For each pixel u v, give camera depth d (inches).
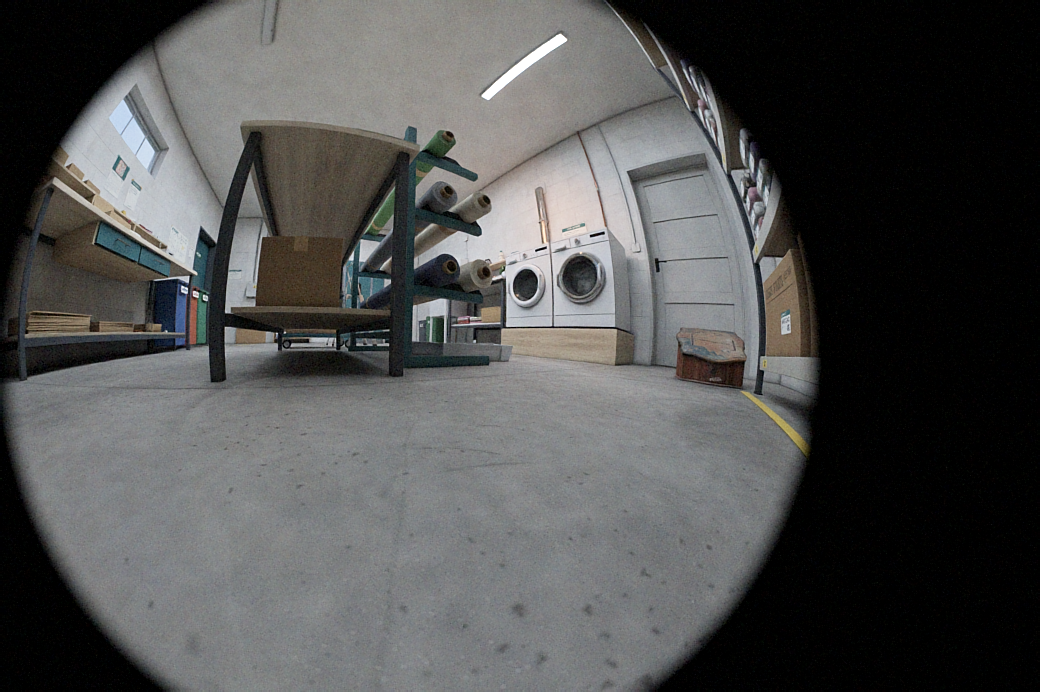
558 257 69.63
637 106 26.50
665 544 2.42
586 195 70.07
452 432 12.09
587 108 43.48
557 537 4.27
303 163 27.34
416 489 7.07
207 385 18.93
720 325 32.22
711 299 34.42
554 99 46.53
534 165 90.91
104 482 2.80
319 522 5.15
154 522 2.92
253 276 165.26
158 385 16.19
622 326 57.14
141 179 34.12
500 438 11.11
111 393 10.51
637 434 9.33
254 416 12.53
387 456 9.34
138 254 33.86
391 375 30.04
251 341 166.95
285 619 2.16
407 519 5.60
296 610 2.44
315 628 2.15
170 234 70.75
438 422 13.63
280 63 31.67
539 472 7.62
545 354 76.86
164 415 9.80
